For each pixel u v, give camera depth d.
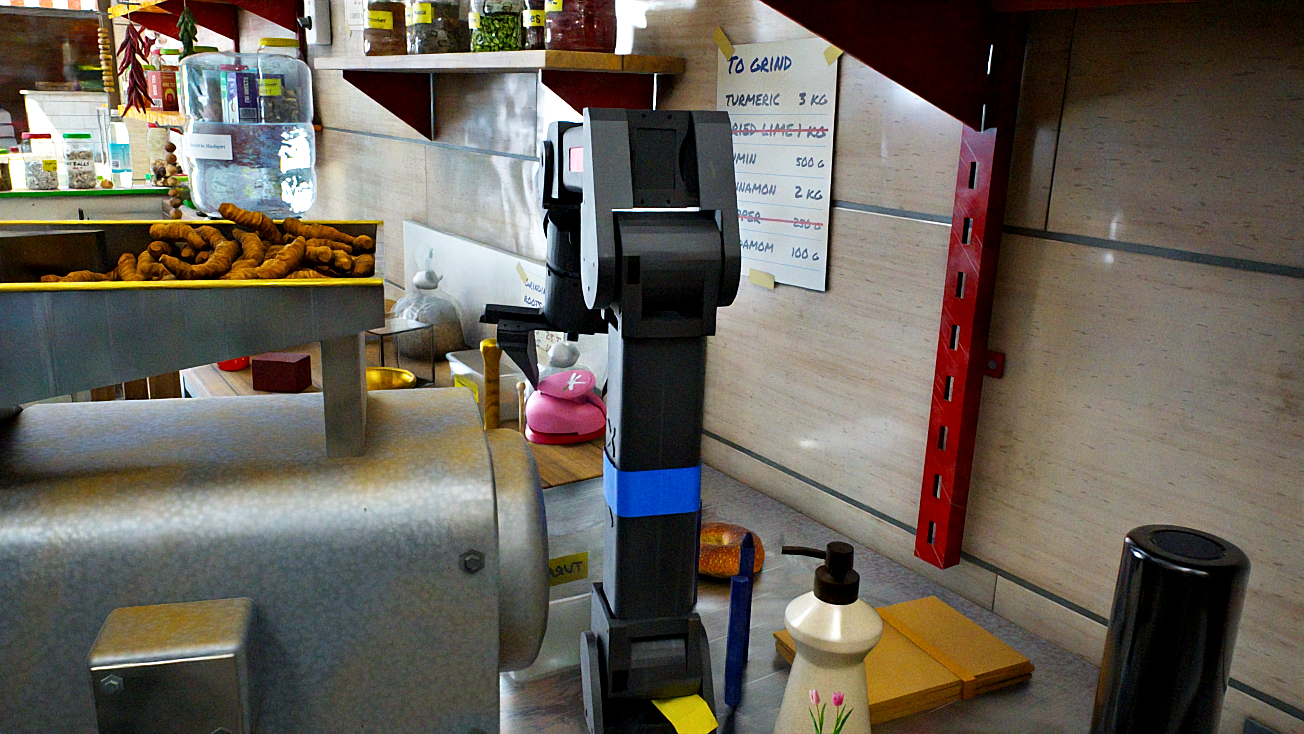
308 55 2.542
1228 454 0.756
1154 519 0.811
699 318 0.579
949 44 0.824
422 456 0.463
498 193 1.733
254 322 0.392
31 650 0.412
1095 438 0.846
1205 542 0.600
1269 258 0.715
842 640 0.665
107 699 0.380
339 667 0.447
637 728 0.626
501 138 1.699
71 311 0.375
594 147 0.562
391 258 2.217
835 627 0.670
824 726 0.686
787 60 1.094
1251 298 0.728
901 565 1.049
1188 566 0.569
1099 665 0.869
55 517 0.412
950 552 0.970
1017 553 0.926
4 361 0.374
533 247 1.650
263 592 0.430
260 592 0.429
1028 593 0.921
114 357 0.383
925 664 0.830
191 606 0.415
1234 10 0.714
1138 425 0.812
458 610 0.454
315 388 1.584
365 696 0.454
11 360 0.374
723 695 0.779
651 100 1.310
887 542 1.062
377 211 2.256
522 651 0.497
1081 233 0.833
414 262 2.050
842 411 1.094
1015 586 0.932
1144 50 0.771
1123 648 0.603
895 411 1.030
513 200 1.689
